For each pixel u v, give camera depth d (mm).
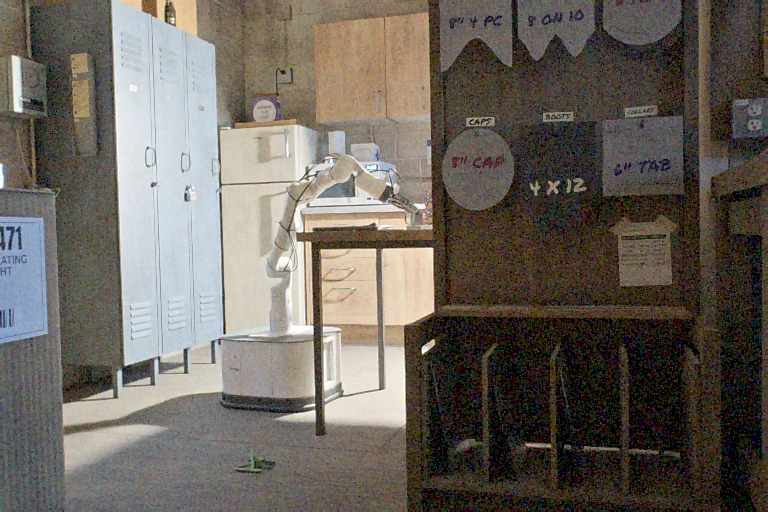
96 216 3335
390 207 4526
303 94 5313
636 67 2051
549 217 2073
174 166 3733
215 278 4120
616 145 2012
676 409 2059
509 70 2153
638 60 2048
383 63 4789
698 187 2006
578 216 2049
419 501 1903
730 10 2005
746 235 1940
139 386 3609
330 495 2056
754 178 1467
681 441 2008
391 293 4590
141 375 3894
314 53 5271
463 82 2195
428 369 1929
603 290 2103
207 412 3050
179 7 3917
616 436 2109
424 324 1986
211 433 2725
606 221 2092
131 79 3397
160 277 3607
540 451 2128
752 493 1676
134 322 3393
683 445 1959
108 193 3311
